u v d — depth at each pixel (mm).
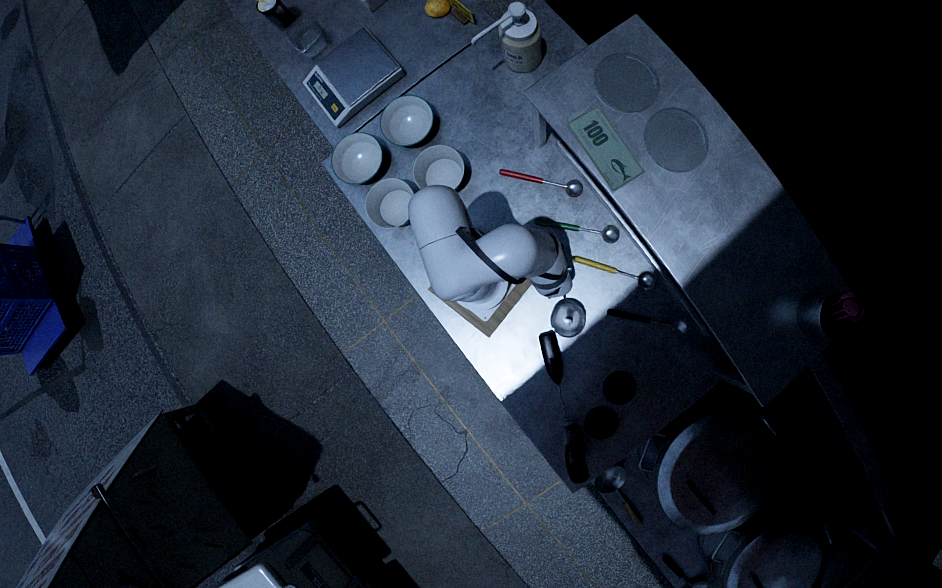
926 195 1846
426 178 1282
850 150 1912
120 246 2366
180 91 2335
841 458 1386
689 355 1198
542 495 2075
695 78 895
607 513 2038
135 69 2389
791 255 867
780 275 870
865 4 1883
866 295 1897
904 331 1862
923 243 1849
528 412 1246
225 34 2308
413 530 2141
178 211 2315
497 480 2099
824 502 1477
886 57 1872
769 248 874
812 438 1494
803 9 1939
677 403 1200
